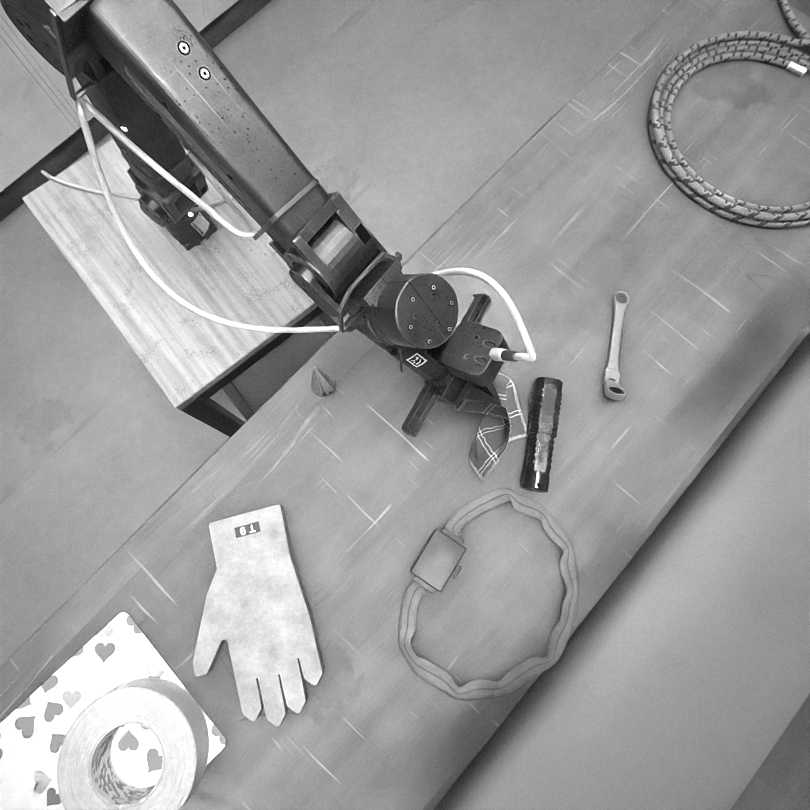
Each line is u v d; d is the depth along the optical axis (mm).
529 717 576
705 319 683
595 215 721
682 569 541
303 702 562
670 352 672
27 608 1300
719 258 704
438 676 581
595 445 644
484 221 720
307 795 555
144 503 1361
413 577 581
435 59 1698
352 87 1674
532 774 487
